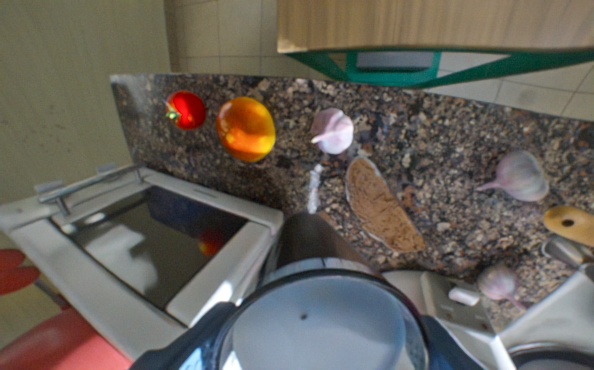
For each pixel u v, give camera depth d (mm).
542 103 716
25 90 631
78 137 839
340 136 220
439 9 172
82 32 746
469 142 206
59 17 667
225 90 288
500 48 170
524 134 182
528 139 182
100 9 781
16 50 595
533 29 151
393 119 226
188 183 379
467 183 225
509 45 163
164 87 329
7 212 229
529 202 205
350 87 228
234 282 206
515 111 177
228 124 246
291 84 251
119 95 385
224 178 369
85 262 184
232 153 274
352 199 277
